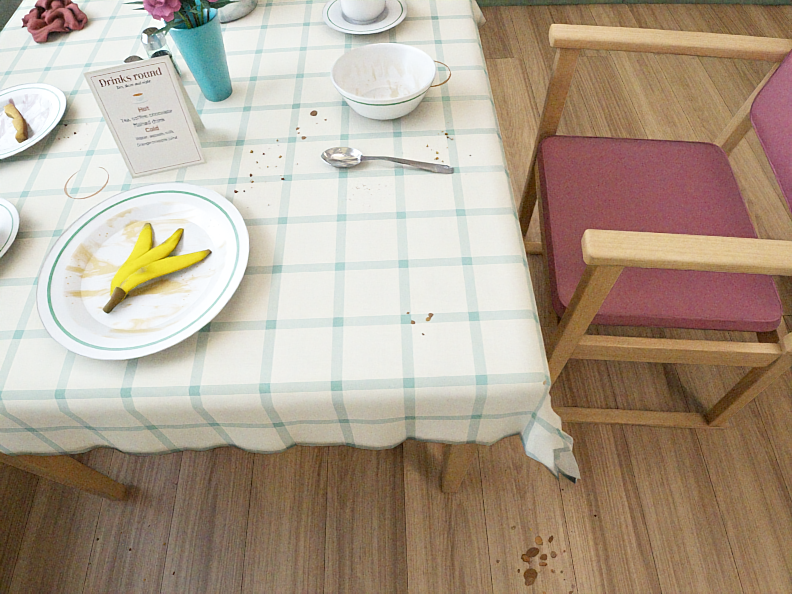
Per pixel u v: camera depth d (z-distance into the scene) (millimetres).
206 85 753
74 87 821
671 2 2231
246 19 905
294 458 1235
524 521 1143
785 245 681
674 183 1033
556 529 1132
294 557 1119
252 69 824
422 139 722
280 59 835
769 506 1135
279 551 1126
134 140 668
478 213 648
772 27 2133
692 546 1100
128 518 1169
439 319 571
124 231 645
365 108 702
